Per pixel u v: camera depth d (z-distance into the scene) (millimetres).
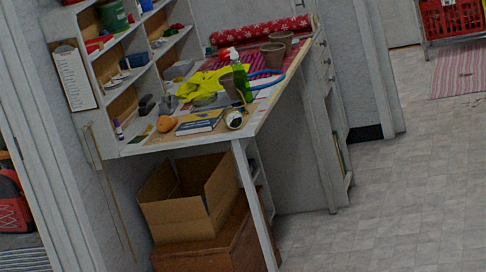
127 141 3542
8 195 5316
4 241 5386
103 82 3701
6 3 3104
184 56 4489
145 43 3888
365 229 4329
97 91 3356
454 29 6575
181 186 4121
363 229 4335
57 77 3375
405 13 6962
